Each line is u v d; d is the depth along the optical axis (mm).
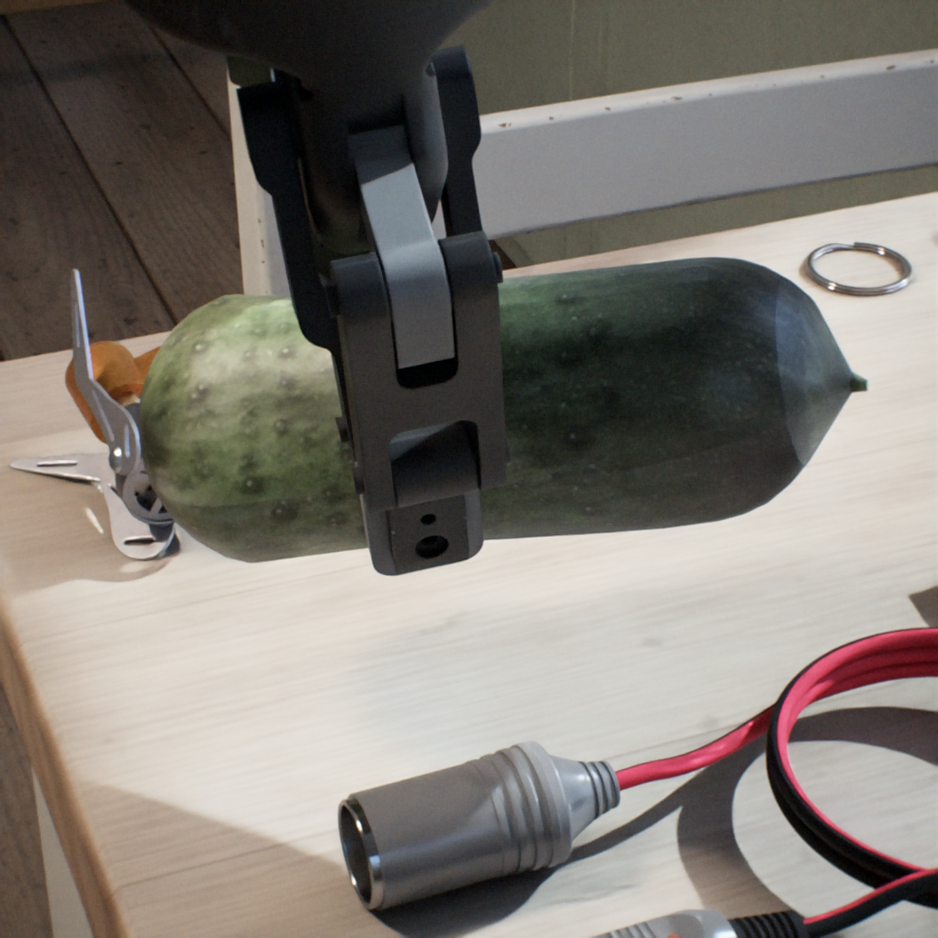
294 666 499
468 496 413
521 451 416
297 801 460
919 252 675
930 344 626
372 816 422
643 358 409
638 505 420
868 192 1494
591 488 417
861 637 510
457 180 372
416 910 433
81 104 2637
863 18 1457
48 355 617
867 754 474
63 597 520
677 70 1739
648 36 1778
